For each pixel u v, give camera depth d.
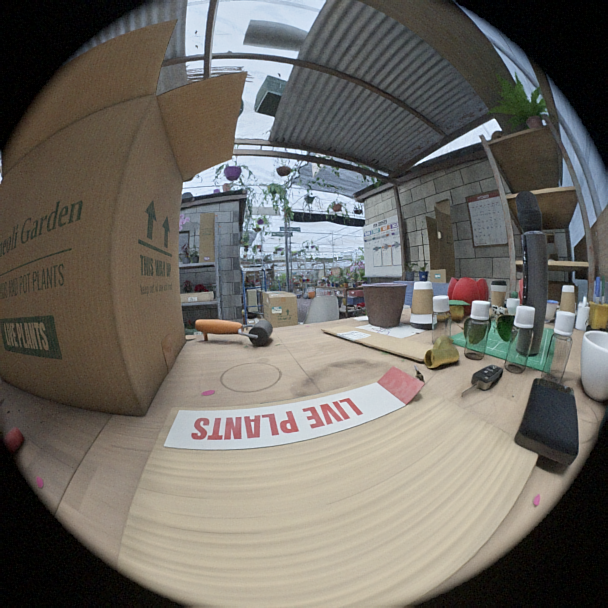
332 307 2.055
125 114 0.078
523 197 0.119
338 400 0.156
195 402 0.163
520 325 0.123
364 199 2.985
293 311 1.816
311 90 0.900
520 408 0.071
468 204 1.289
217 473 0.074
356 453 0.092
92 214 0.090
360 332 0.388
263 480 0.074
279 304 1.786
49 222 0.061
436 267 1.617
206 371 0.238
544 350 0.119
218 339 0.387
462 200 1.351
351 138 1.513
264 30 0.311
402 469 0.070
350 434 0.112
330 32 0.332
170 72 0.431
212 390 0.189
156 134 0.136
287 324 1.815
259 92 1.028
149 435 0.099
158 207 0.207
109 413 0.102
